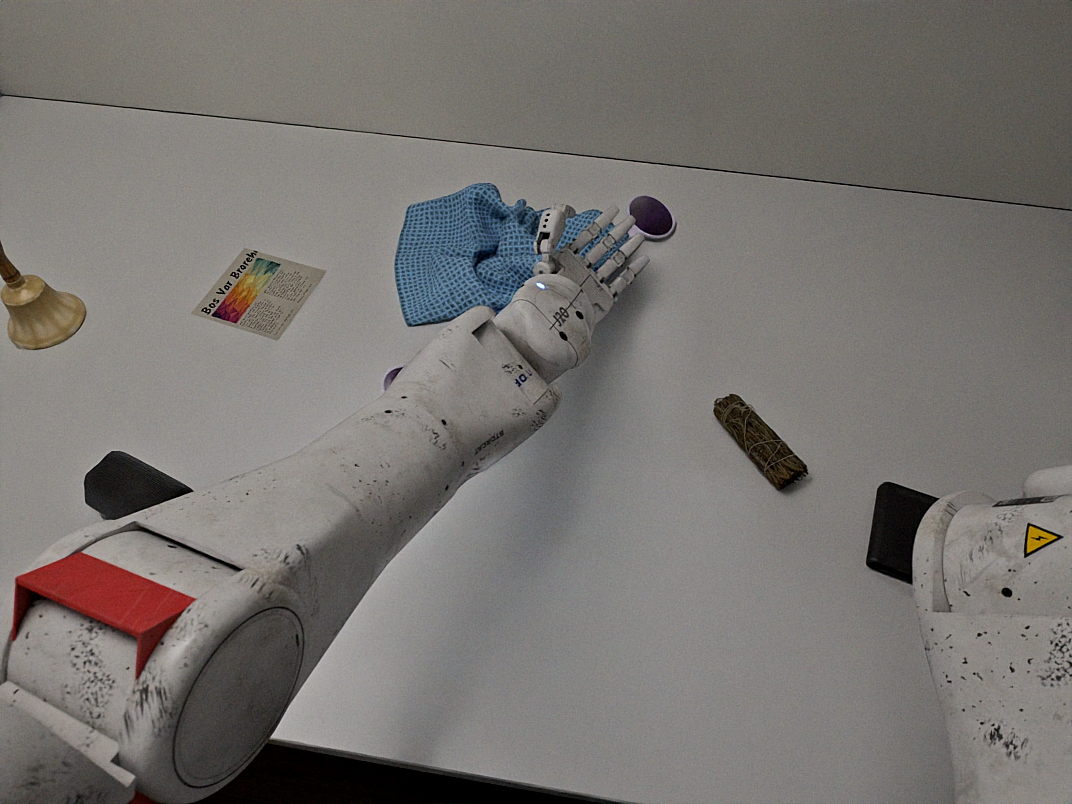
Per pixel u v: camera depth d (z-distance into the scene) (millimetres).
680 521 683
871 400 763
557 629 625
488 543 669
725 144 939
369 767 1211
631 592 644
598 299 705
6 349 790
